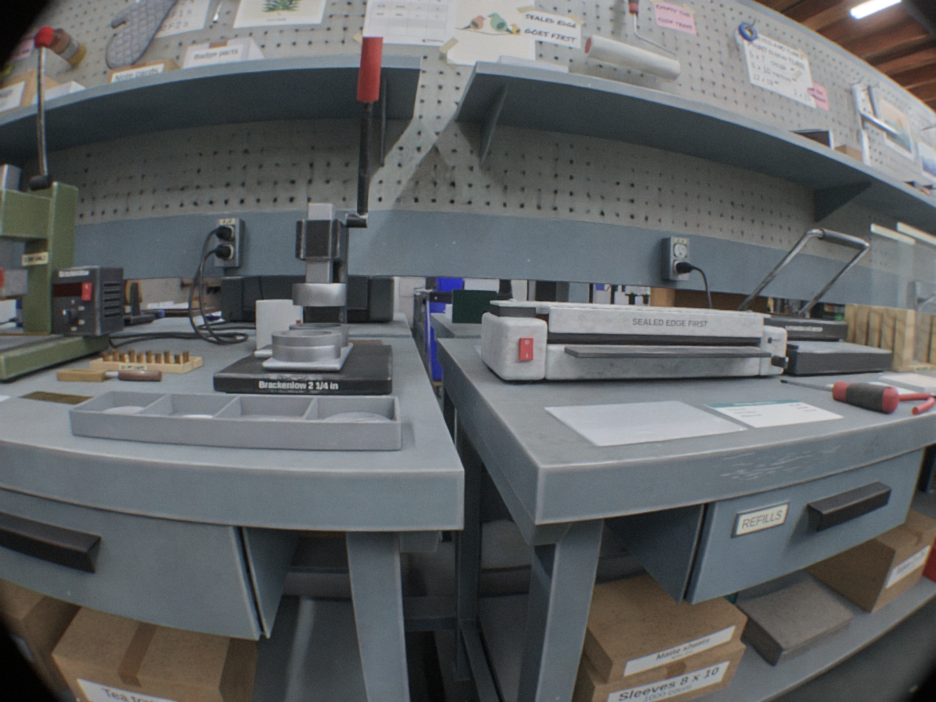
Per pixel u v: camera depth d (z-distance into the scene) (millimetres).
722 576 382
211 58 695
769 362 652
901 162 1281
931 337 796
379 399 412
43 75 401
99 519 276
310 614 991
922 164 1311
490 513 1104
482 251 1047
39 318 563
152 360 609
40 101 418
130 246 896
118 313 648
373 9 924
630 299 1449
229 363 652
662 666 696
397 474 306
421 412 451
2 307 1206
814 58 1153
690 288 1150
